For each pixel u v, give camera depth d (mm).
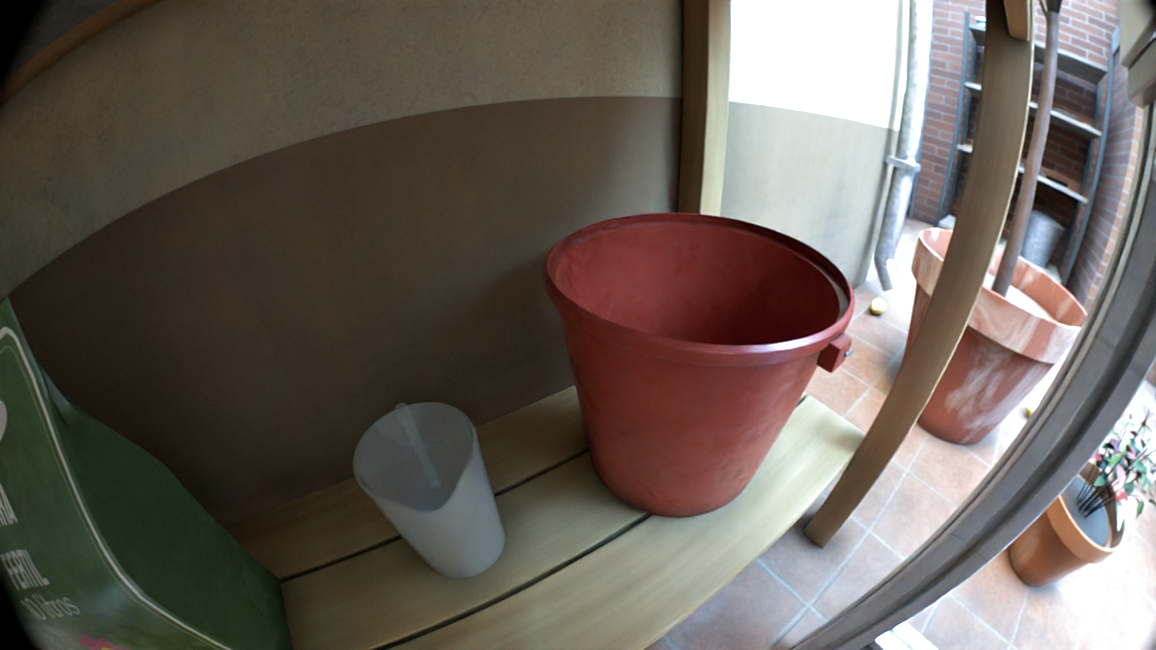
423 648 278
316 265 359
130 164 182
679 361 246
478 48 347
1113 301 78
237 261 301
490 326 526
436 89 347
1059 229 1205
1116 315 78
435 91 348
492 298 508
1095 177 847
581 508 423
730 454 323
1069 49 784
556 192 488
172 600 131
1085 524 273
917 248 703
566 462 490
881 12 701
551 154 459
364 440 485
